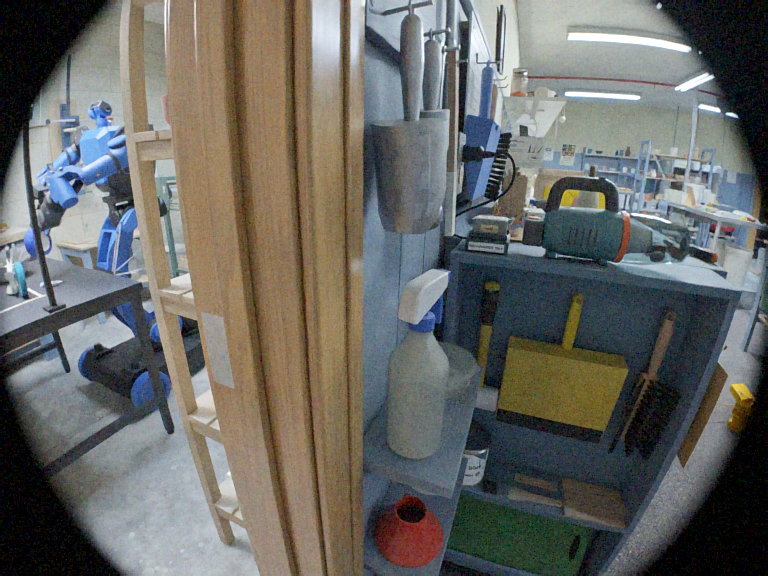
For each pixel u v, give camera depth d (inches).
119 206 60.60
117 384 61.55
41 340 72.16
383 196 13.75
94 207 102.89
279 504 14.44
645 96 196.90
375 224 15.79
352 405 14.17
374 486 21.93
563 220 22.97
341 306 12.31
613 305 26.73
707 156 219.16
